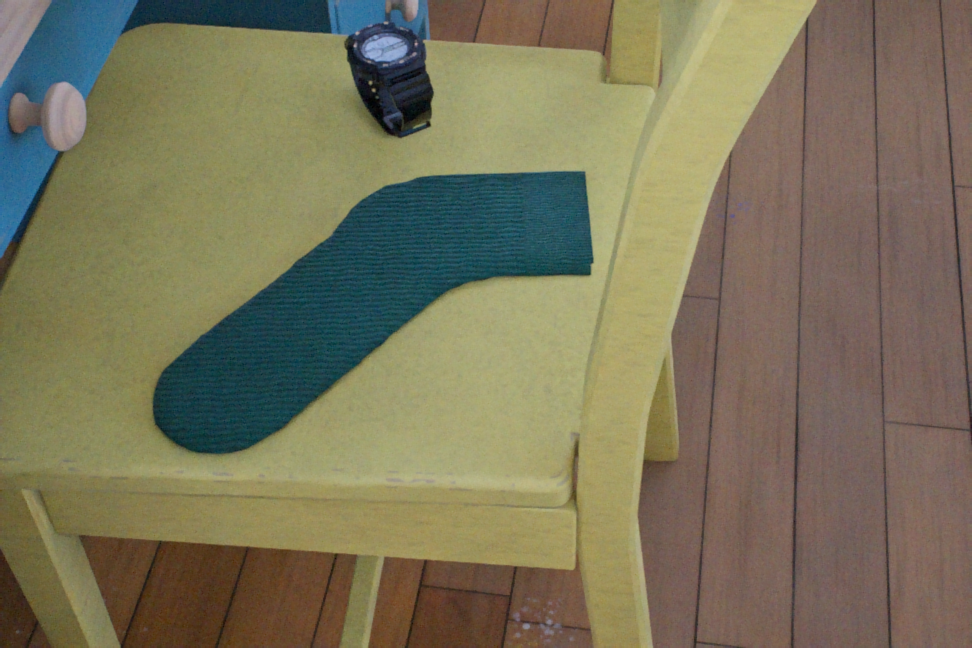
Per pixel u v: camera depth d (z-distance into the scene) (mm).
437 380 904
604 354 766
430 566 1357
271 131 1067
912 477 1408
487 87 1093
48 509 923
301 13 1365
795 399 1477
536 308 942
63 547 959
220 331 927
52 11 783
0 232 748
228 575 1358
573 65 1108
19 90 754
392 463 862
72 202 1022
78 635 1020
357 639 1089
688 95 636
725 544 1364
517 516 876
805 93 1796
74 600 989
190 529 923
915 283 1578
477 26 1908
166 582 1355
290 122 1073
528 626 1311
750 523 1379
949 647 1286
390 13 1609
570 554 899
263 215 1008
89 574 1012
